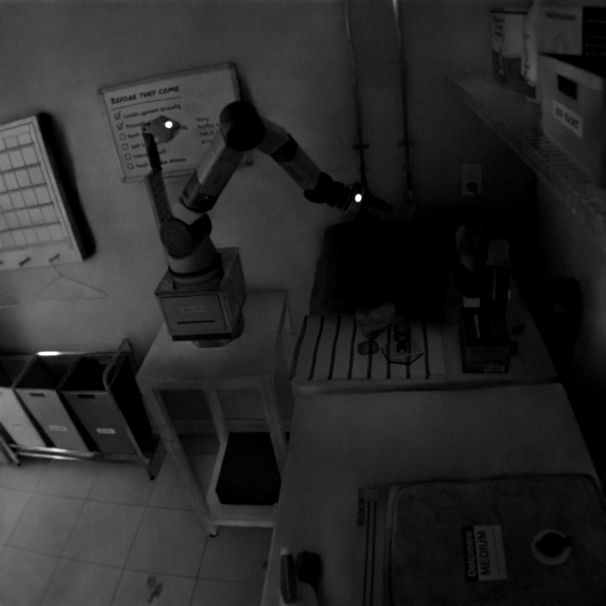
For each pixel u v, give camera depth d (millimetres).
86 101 1610
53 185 1757
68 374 2150
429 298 1294
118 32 1463
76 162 1748
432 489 890
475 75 1424
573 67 574
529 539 757
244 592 1746
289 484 1014
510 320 1367
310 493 987
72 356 2249
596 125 541
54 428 2229
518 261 1649
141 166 1726
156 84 1552
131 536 2013
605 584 651
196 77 1528
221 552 1912
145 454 2428
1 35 1478
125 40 1478
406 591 726
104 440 2224
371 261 1362
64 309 2157
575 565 693
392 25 1375
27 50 1509
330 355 1352
